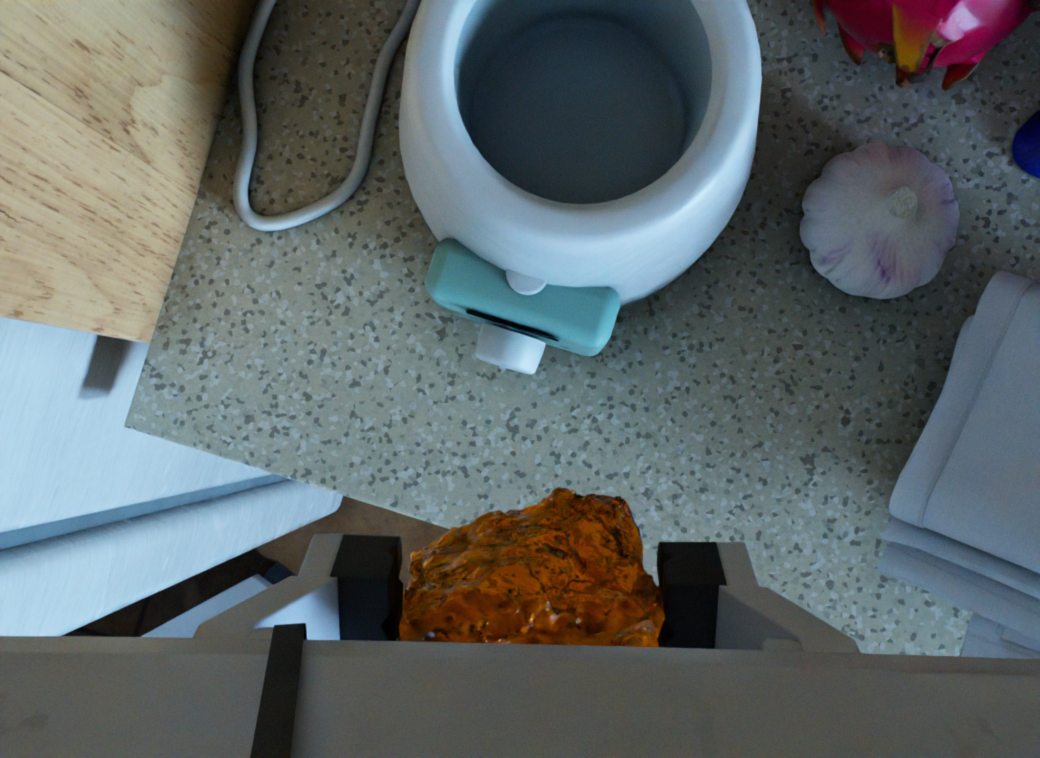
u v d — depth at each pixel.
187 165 0.501
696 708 0.154
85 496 0.572
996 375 0.464
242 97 0.515
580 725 0.151
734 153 0.395
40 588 0.553
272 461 0.518
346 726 0.150
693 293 0.517
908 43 0.446
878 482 0.513
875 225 0.473
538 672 0.160
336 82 0.523
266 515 0.994
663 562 0.211
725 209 0.439
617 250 0.400
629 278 0.438
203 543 0.818
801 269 0.516
